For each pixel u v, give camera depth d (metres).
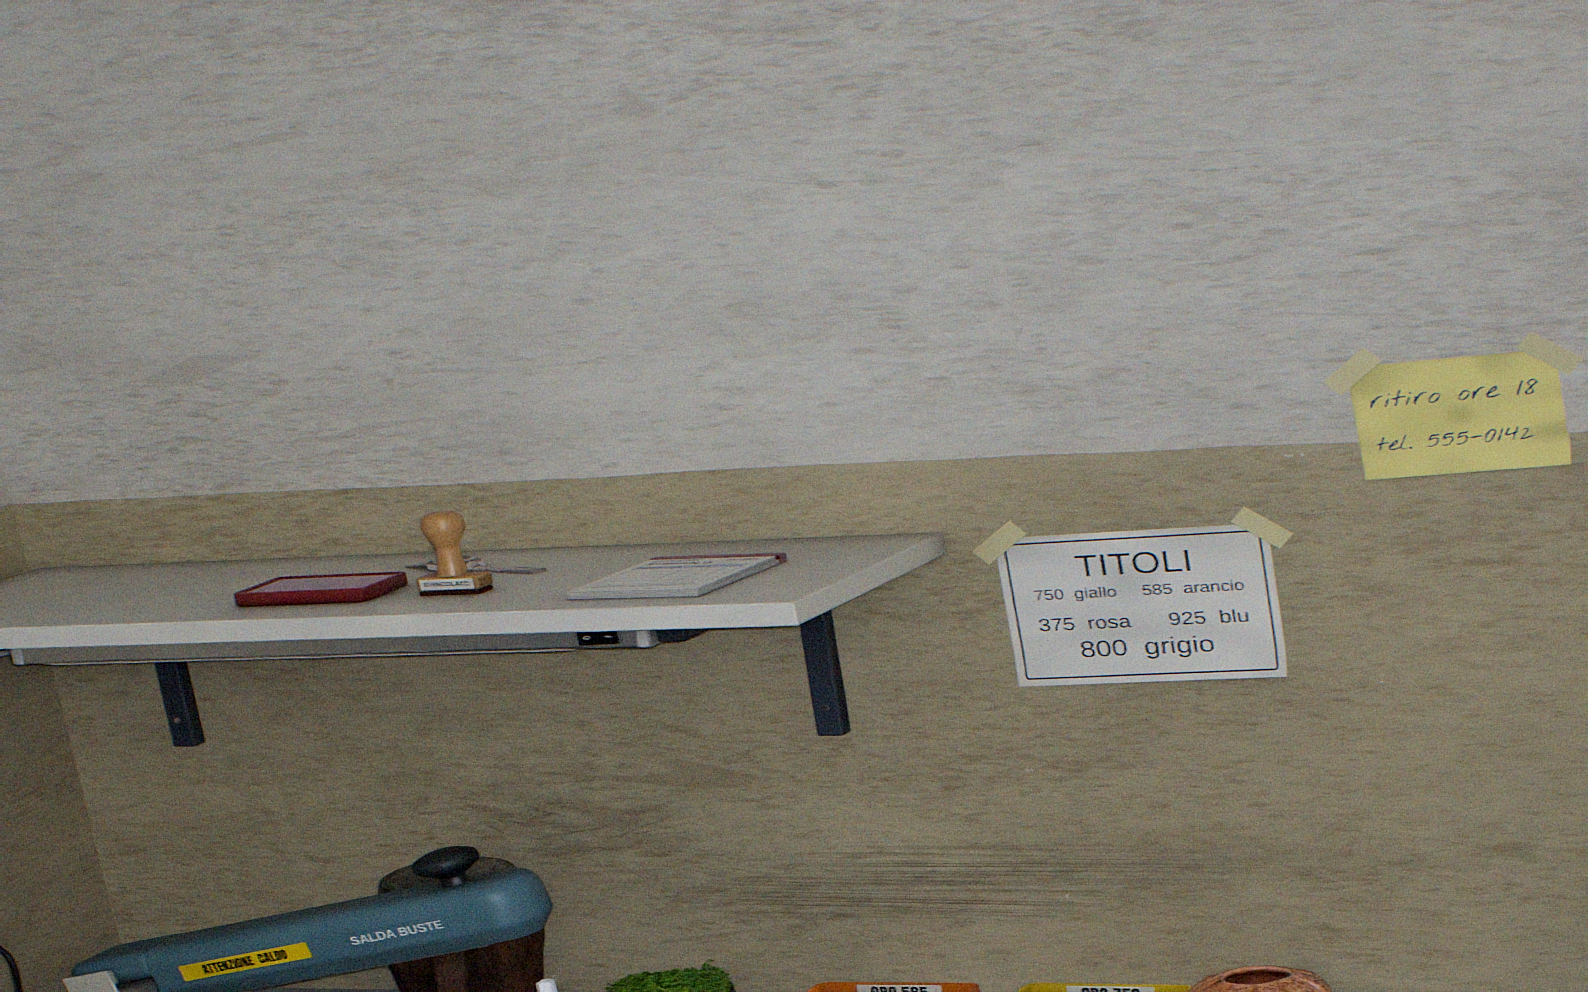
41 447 3.160
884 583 2.787
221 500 3.118
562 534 3.015
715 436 2.929
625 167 2.858
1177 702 2.884
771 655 2.994
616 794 3.102
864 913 3.066
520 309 2.942
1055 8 2.684
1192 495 2.807
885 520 2.907
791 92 2.784
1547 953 2.863
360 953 2.888
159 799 3.274
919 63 2.738
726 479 2.941
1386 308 2.692
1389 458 2.738
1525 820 2.822
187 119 2.976
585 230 2.893
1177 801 2.920
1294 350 2.730
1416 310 2.684
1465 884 2.863
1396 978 2.918
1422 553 2.761
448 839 3.182
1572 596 2.734
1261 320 2.729
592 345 2.933
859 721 2.991
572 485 2.993
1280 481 2.777
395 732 3.155
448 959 2.971
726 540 2.964
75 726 3.273
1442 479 2.731
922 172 2.774
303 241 2.986
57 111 3.015
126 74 2.978
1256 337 2.736
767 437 2.913
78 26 2.975
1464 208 2.640
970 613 2.915
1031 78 2.713
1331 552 2.787
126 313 3.074
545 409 2.972
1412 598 2.779
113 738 3.263
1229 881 2.934
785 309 2.861
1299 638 2.825
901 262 2.810
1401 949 2.906
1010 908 3.015
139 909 3.334
